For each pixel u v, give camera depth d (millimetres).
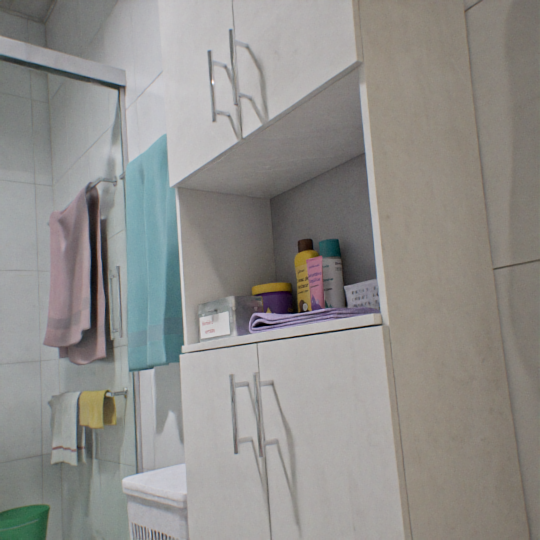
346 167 1351
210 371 1251
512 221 1029
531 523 1002
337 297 1294
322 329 955
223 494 1203
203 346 1277
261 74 1104
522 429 1013
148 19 2276
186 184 1402
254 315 1159
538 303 991
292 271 1512
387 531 840
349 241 1340
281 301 1415
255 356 1113
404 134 945
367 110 898
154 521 1511
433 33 1036
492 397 995
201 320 1347
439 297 943
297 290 1401
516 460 1010
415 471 847
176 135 1390
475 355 982
